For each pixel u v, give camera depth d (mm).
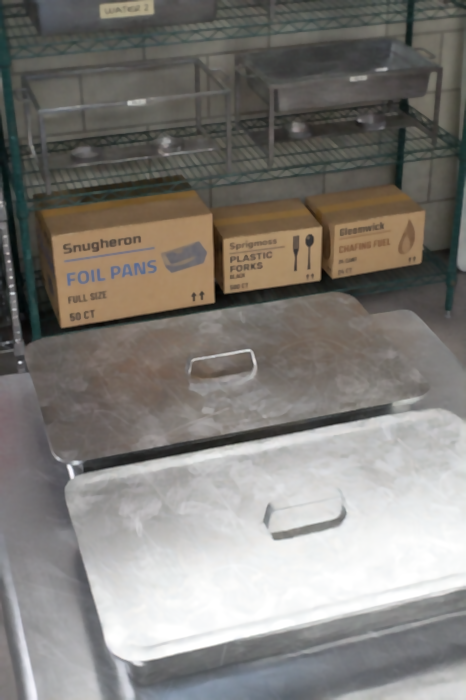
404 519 1287
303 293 3808
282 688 1156
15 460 1506
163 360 1600
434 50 3677
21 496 1438
